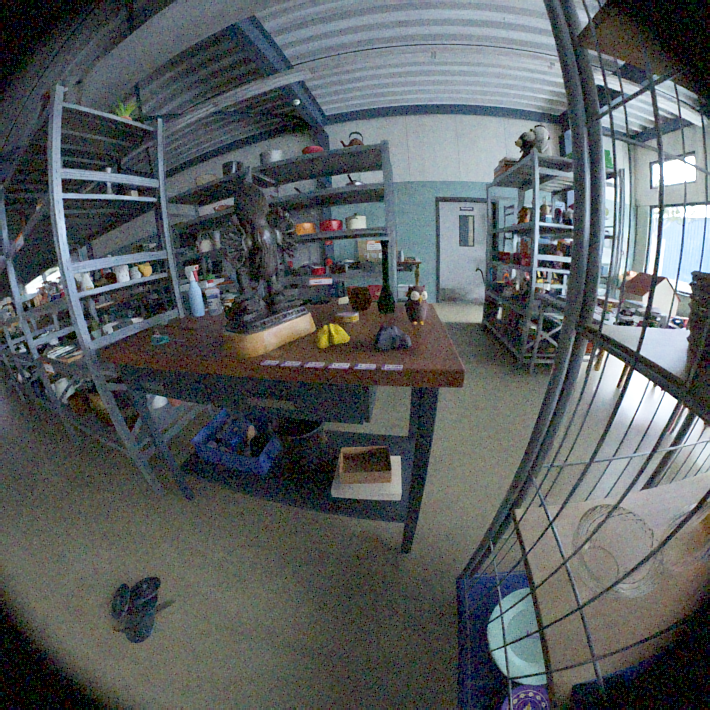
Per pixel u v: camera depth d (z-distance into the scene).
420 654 0.442
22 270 1.182
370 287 4.538
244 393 0.604
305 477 0.975
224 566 0.734
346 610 0.603
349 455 1.007
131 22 0.822
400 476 0.906
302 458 0.917
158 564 0.680
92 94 1.099
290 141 4.334
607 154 1.269
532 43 1.524
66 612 0.343
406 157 4.083
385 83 3.018
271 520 0.962
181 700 0.250
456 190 4.077
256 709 0.281
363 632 0.529
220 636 0.479
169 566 0.685
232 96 2.271
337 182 4.531
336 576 0.726
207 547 0.802
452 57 1.726
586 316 0.245
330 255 4.798
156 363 0.611
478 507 0.938
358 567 0.757
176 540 0.805
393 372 0.465
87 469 1.086
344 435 1.228
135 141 0.894
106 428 1.070
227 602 0.599
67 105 0.406
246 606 0.597
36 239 0.796
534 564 0.273
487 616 0.417
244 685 0.344
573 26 0.104
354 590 0.672
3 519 0.530
